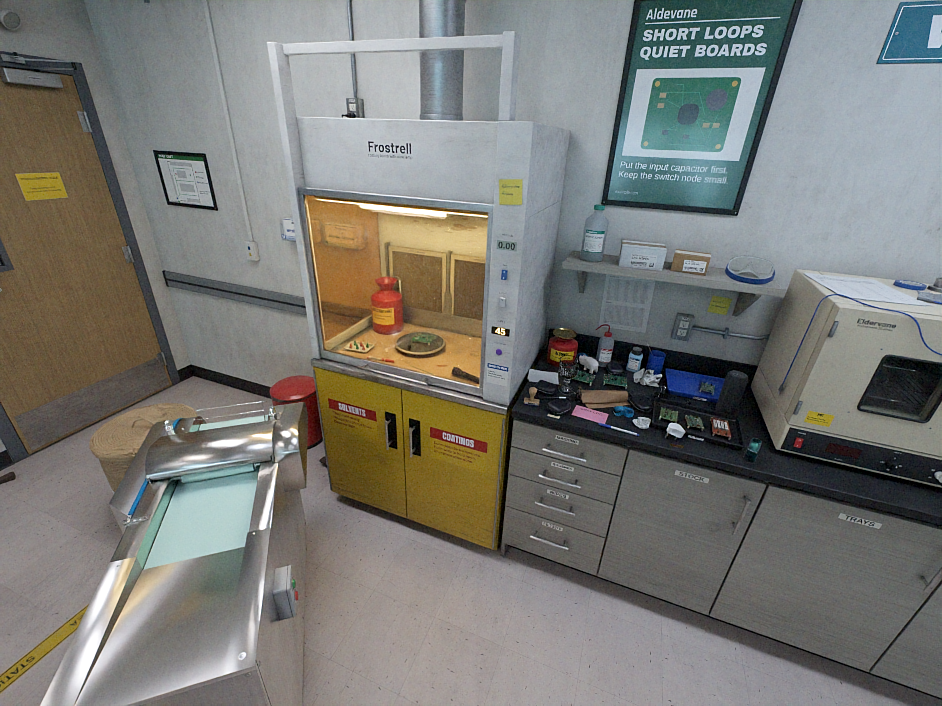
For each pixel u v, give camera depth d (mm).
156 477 1390
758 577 1570
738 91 1528
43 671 1569
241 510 1379
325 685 1562
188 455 1424
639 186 1763
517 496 1852
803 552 1465
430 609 1830
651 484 1579
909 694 1607
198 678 903
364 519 2248
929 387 1401
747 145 1579
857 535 1372
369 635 1725
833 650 1577
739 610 1661
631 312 1982
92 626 988
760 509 1460
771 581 1557
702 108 1585
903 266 1557
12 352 2413
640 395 1768
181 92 2425
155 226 2957
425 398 1794
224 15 2141
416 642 1708
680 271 1685
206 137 2488
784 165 1567
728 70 1515
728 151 1608
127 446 1886
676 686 1602
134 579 1130
